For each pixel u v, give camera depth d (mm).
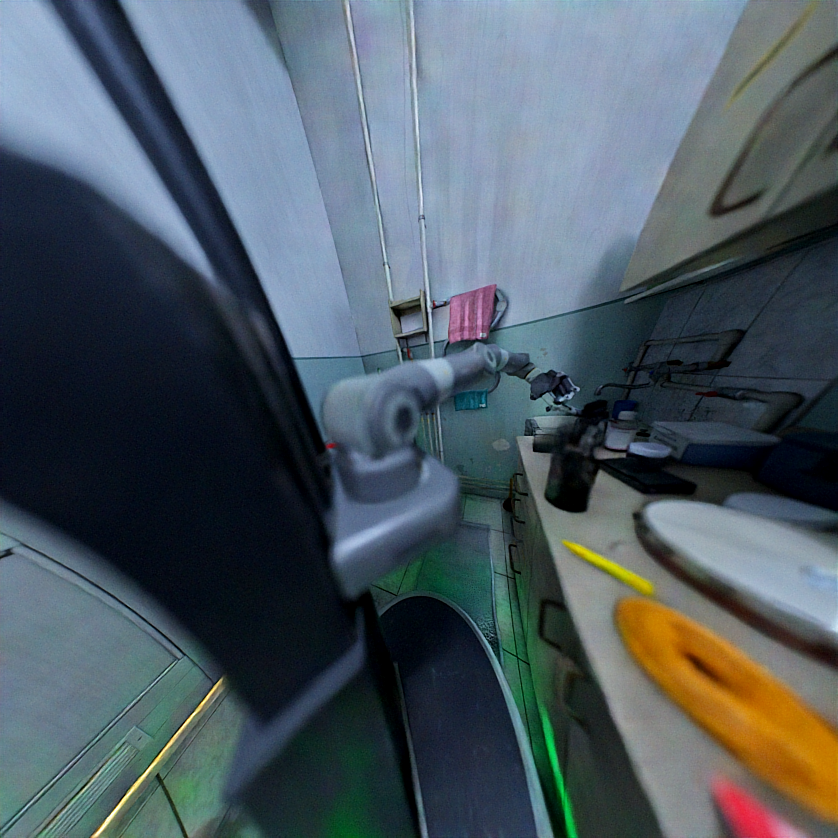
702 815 203
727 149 411
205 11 909
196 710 906
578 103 861
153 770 832
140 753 812
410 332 1246
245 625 182
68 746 715
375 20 995
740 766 219
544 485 536
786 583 287
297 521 174
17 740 662
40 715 673
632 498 467
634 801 268
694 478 513
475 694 621
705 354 774
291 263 1077
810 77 349
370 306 1425
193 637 167
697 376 788
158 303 109
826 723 242
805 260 632
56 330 103
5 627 616
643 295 848
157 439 123
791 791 206
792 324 624
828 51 322
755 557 311
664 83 810
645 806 214
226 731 842
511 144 934
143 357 112
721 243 380
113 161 675
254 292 281
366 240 1270
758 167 364
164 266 110
